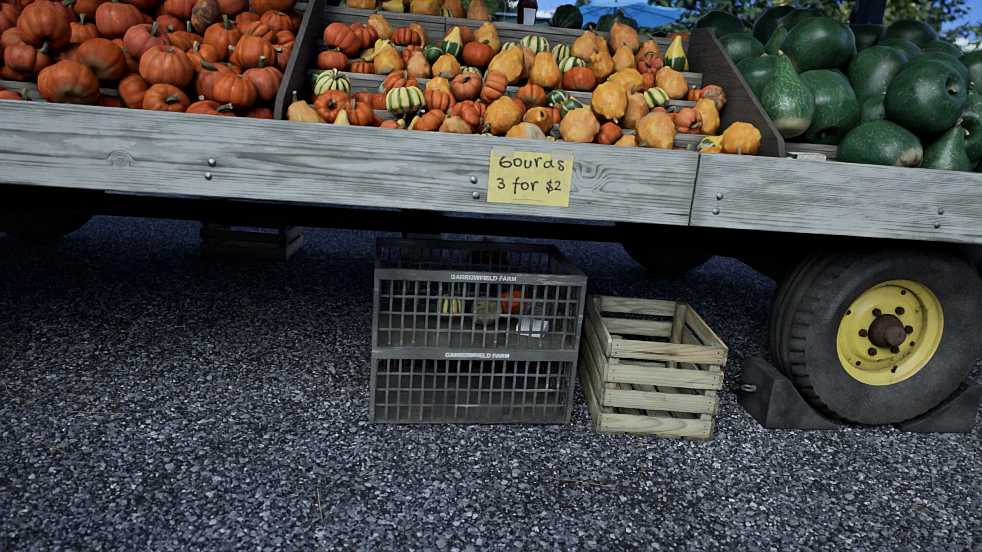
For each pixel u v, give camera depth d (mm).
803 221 1784
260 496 1645
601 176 1697
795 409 2201
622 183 1707
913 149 1811
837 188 1769
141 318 2709
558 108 2023
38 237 3600
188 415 1999
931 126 1834
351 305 3054
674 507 1749
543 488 1774
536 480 1818
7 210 2516
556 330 2208
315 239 4192
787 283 2215
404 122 1811
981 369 2919
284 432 1949
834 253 2123
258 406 2088
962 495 1920
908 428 2265
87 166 1569
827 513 1772
